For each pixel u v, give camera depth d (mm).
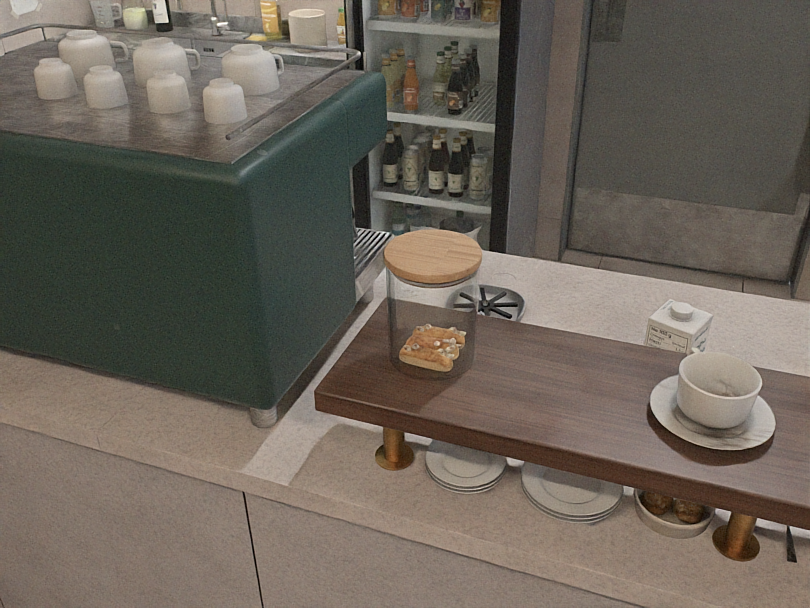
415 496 1140
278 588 1396
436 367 1039
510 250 3070
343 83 1284
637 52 3121
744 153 3168
